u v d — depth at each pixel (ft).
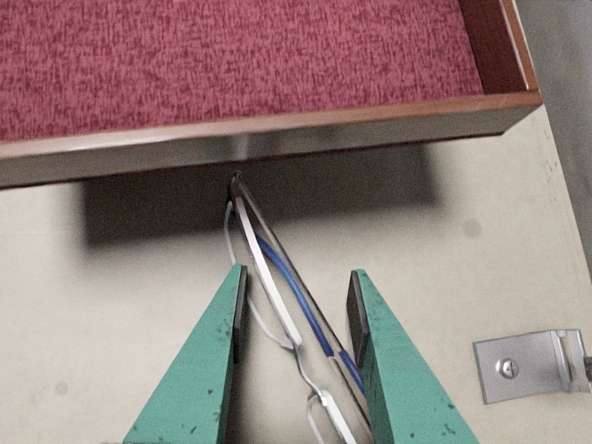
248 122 0.339
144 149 0.336
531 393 0.611
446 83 0.432
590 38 0.748
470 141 0.693
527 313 0.643
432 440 0.365
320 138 0.370
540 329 0.640
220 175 0.634
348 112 0.351
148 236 0.604
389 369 0.427
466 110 0.364
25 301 0.567
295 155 0.400
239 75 0.408
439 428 0.375
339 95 0.415
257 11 0.425
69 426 0.542
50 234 0.589
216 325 0.466
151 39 0.406
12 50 0.388
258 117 0.341
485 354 0.615
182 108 0.395
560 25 0.809
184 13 0.415
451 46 0.442
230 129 0.336
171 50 0.406
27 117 0.377
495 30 0.404
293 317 0.603
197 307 0.591
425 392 0.406
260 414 0.571
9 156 0.313
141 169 0.373
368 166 0.664
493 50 0.411
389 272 0.632
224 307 0.490
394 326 0.478
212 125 0.335
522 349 0.623
